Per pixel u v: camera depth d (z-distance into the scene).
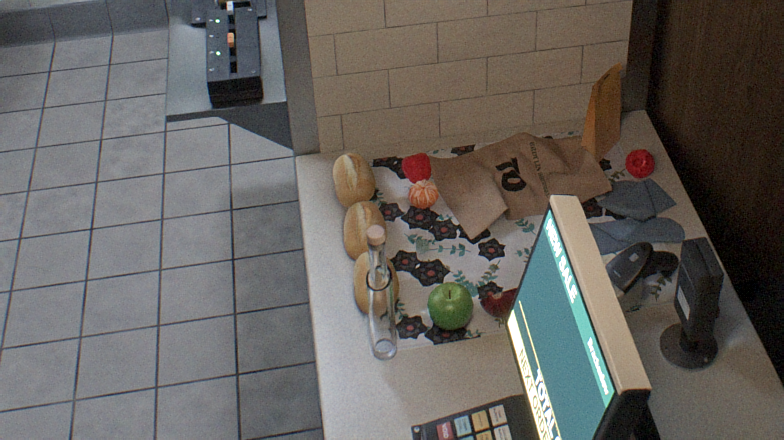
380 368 1.868
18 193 3.455
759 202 2.947
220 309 3.104
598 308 1.393
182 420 2.806
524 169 2.253
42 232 3.323
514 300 1.656
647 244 1.954
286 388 2.896
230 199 3.462
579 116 2.420
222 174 3.552
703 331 1.833
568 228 1.505
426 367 1.872
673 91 2.656
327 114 2.261
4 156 3.592
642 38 2.337
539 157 2.281
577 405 1.404
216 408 2.839
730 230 2.982
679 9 2.521
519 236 2.124
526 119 2.390
